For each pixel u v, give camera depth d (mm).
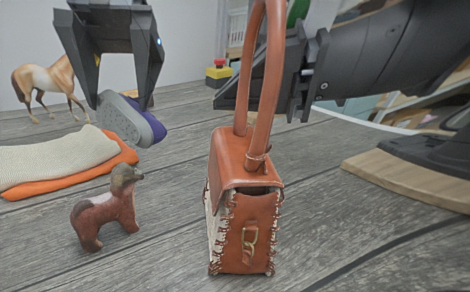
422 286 274
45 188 414
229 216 228
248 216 233
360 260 298
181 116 676
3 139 592
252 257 263
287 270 290
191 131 600
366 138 533
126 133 358
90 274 295
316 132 567
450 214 353
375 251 307
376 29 243
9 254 324
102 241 335
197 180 440
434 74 259
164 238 335
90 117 689
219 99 315
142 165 486
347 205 374
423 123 2284
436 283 277
